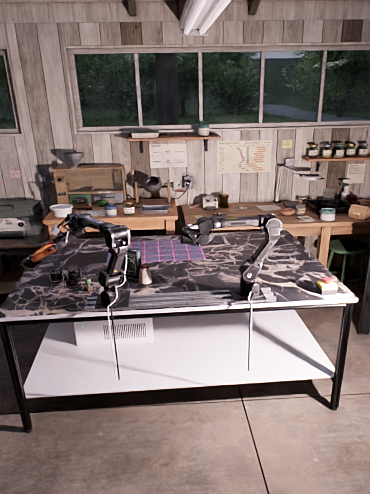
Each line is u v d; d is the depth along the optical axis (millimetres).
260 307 1978
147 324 2512
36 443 2094
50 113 3343
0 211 3238
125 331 2519
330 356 2732
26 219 3275
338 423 2182
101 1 3059
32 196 3595
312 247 3945
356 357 2717
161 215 3137
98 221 1851
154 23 3141
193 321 2776
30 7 3052
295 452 2012
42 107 3322
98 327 2493
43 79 3244
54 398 2402
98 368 2318
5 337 1939
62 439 2115
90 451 2039
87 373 2278
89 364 2354
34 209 3330
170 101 6350
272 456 1993
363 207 3147
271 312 2870
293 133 3521
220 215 3284
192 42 3206
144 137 3315
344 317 2042
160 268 2373
